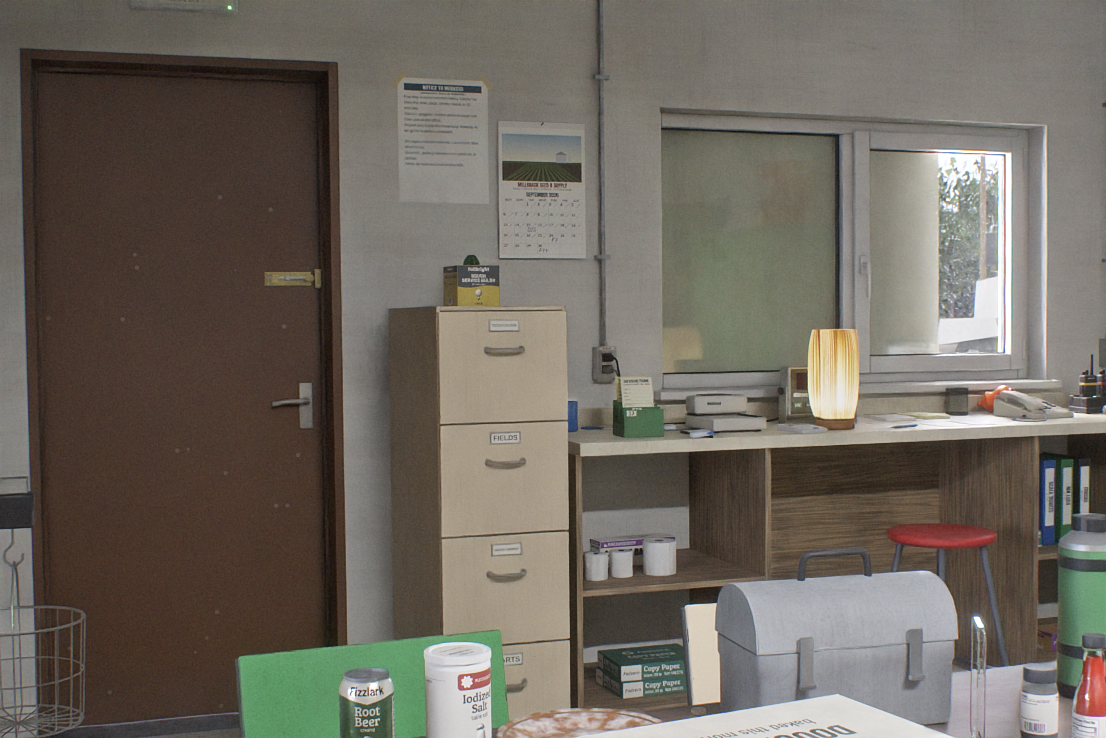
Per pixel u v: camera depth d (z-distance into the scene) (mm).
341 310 4437
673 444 4148
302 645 4594
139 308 4383
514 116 4591
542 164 4609
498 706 2199
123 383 4377
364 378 4465
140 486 4406
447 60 4510
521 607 3968
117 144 4341
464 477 3898
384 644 2146
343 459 4454
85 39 4149
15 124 4095
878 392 5011
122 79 4337
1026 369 5412
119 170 4346
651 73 4741
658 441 4132
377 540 4501
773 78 4891
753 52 4862
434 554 3961
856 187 5110
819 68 4948
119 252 4357
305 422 4563
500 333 3915
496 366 3915
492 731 1851
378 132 4447
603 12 4676
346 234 4428
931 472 5133
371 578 4499
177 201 4407
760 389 4859
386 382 4489
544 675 3999
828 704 1691
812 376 4476
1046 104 5268
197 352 4447
